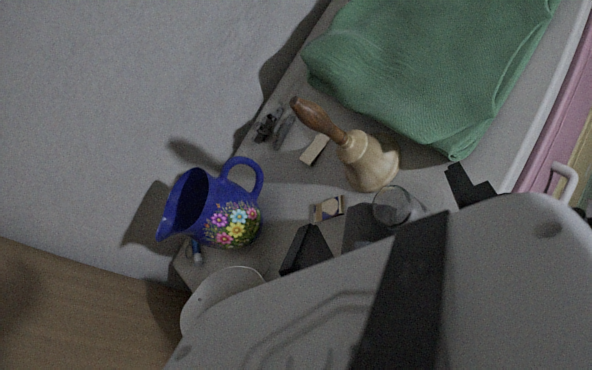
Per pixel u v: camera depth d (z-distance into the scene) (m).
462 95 0.471
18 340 0.358
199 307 0.538
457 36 0.503
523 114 0.426
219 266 0.646
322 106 0.630
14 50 0.449
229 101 0.696
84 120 0.554
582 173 0.609
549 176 0.478
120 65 0.557
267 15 0.673
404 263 0.076
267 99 0.742
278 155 0.651
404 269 0.073
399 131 0.472
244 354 0.077
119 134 0.597
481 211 0.085
